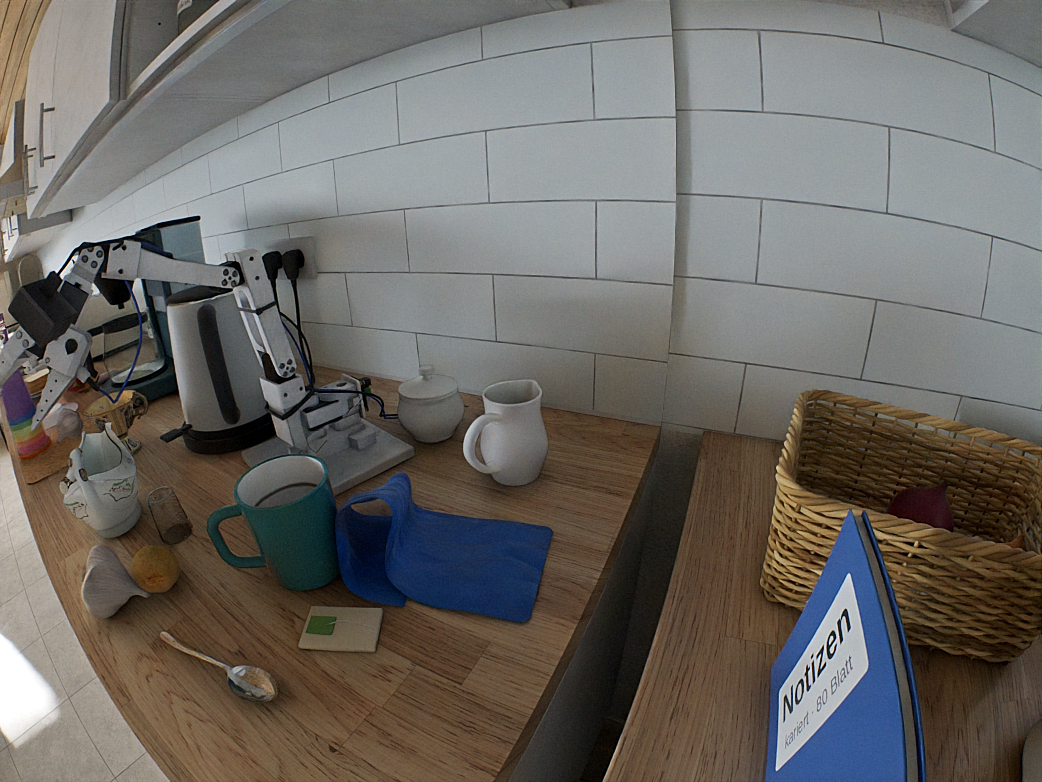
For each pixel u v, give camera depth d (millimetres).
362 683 261
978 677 168
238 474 506
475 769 206
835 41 330
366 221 694
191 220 731
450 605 327
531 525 415
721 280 497
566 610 322
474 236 617
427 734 228
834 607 177
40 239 1753
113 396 551
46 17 601
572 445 555
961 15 205
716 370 538
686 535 389
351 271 747
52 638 951
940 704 168
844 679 139
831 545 248
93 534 373
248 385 566
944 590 194
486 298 645
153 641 265
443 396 548
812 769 128
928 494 286
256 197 801
